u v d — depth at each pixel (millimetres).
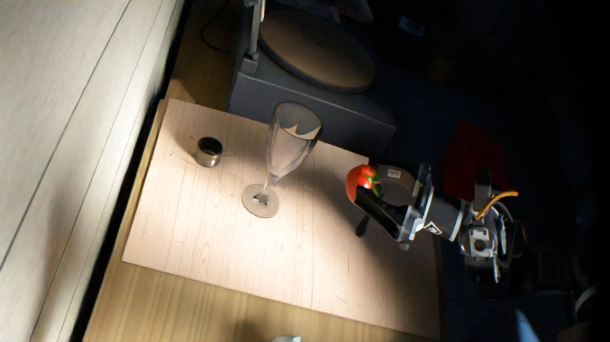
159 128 813
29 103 228
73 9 251
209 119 826
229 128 816
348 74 834
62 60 261
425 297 632
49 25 221
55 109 276
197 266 661
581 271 352
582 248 362
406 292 638
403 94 2370
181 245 680
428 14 2109
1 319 279
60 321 506
